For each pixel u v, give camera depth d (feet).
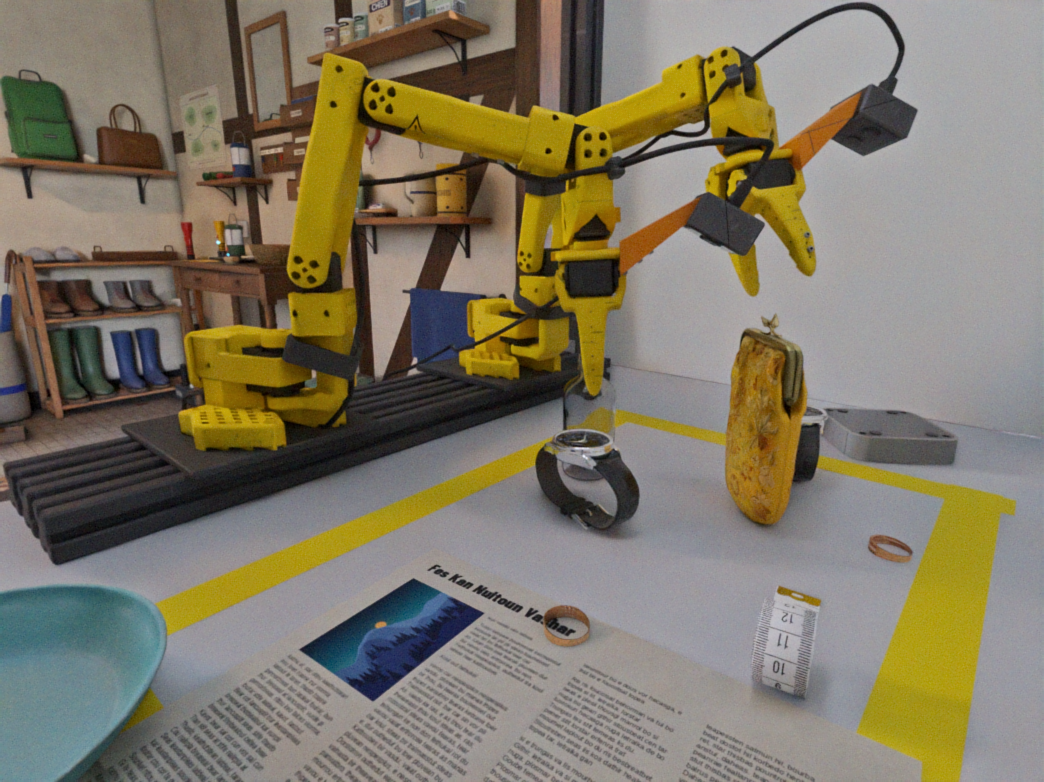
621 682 0.779
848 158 1.946
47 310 9.842
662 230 1.213
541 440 1.700
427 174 1.428
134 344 11.643
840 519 1.239
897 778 0.647
